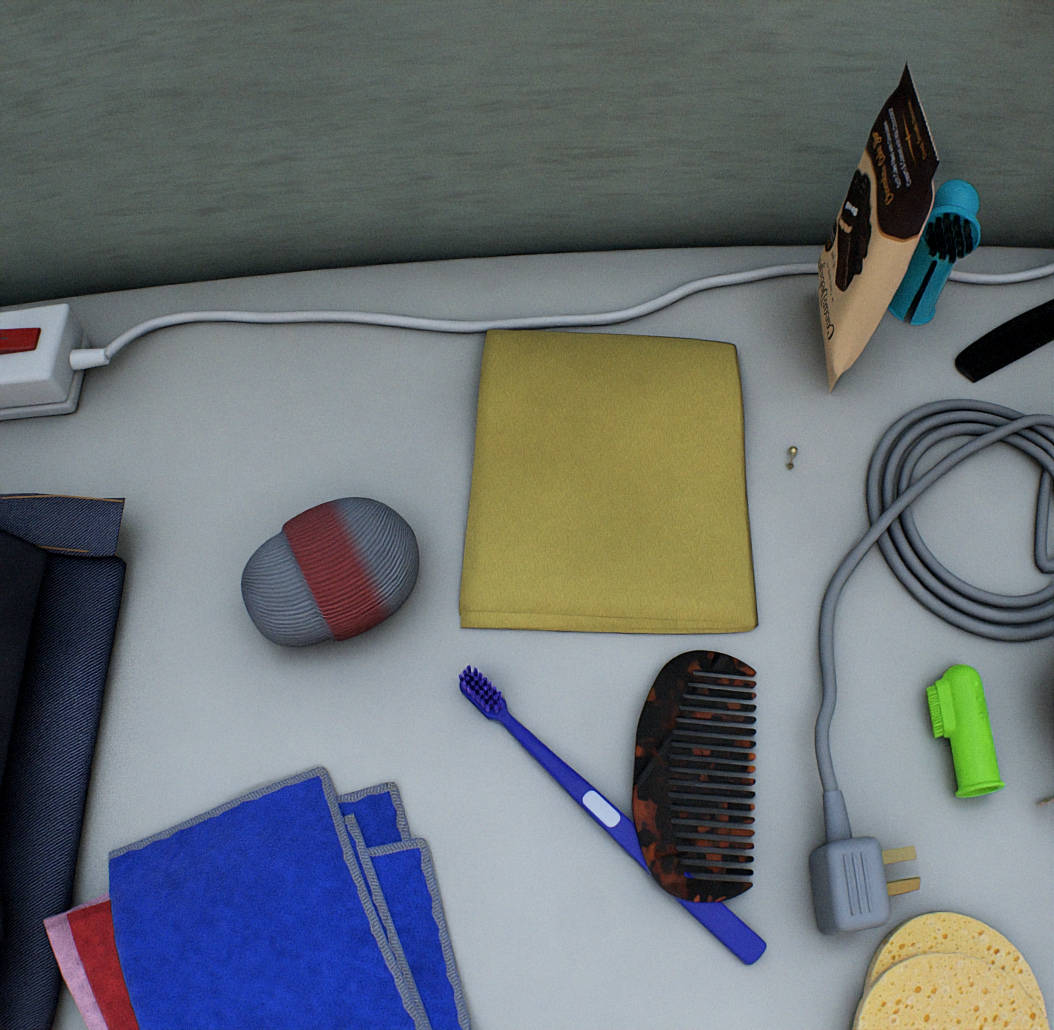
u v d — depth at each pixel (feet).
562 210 1.801
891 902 1.251
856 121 1.614
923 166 1.234
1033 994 1.141
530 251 1.901
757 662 1.441
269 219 1.760
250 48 1.404
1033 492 1.580
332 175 1.675
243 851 1.260
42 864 1.226
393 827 1.320
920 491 1.545
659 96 1.559
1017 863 1.265
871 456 1.621
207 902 1.206
